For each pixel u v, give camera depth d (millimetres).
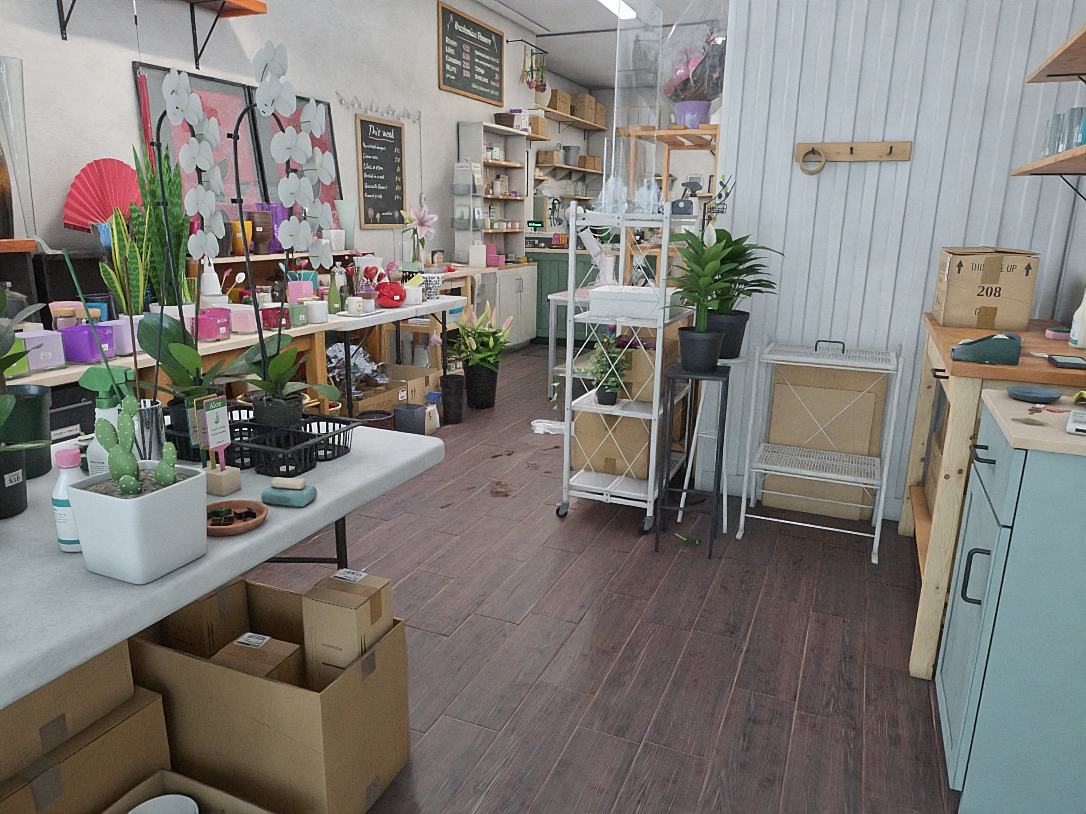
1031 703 1495
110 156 3413
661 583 2629
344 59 4795
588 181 10784
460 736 1844
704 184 10253
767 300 3211
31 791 1285
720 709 1962
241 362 1654
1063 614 1436
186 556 1094
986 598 1486
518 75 7064
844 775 1737
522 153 6873
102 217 3272
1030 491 1411
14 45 2987
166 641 1774
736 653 2215
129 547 1018
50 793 1317
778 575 2701
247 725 1502
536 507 3286
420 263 4557
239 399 2939
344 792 1520
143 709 1477
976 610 1580
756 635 2312
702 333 2648
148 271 2765
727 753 1802
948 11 2739
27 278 2882
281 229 1506
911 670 2114
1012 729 1521
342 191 4925
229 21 3935
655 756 1788
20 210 3080
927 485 2861
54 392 2314
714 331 2758
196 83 3779
